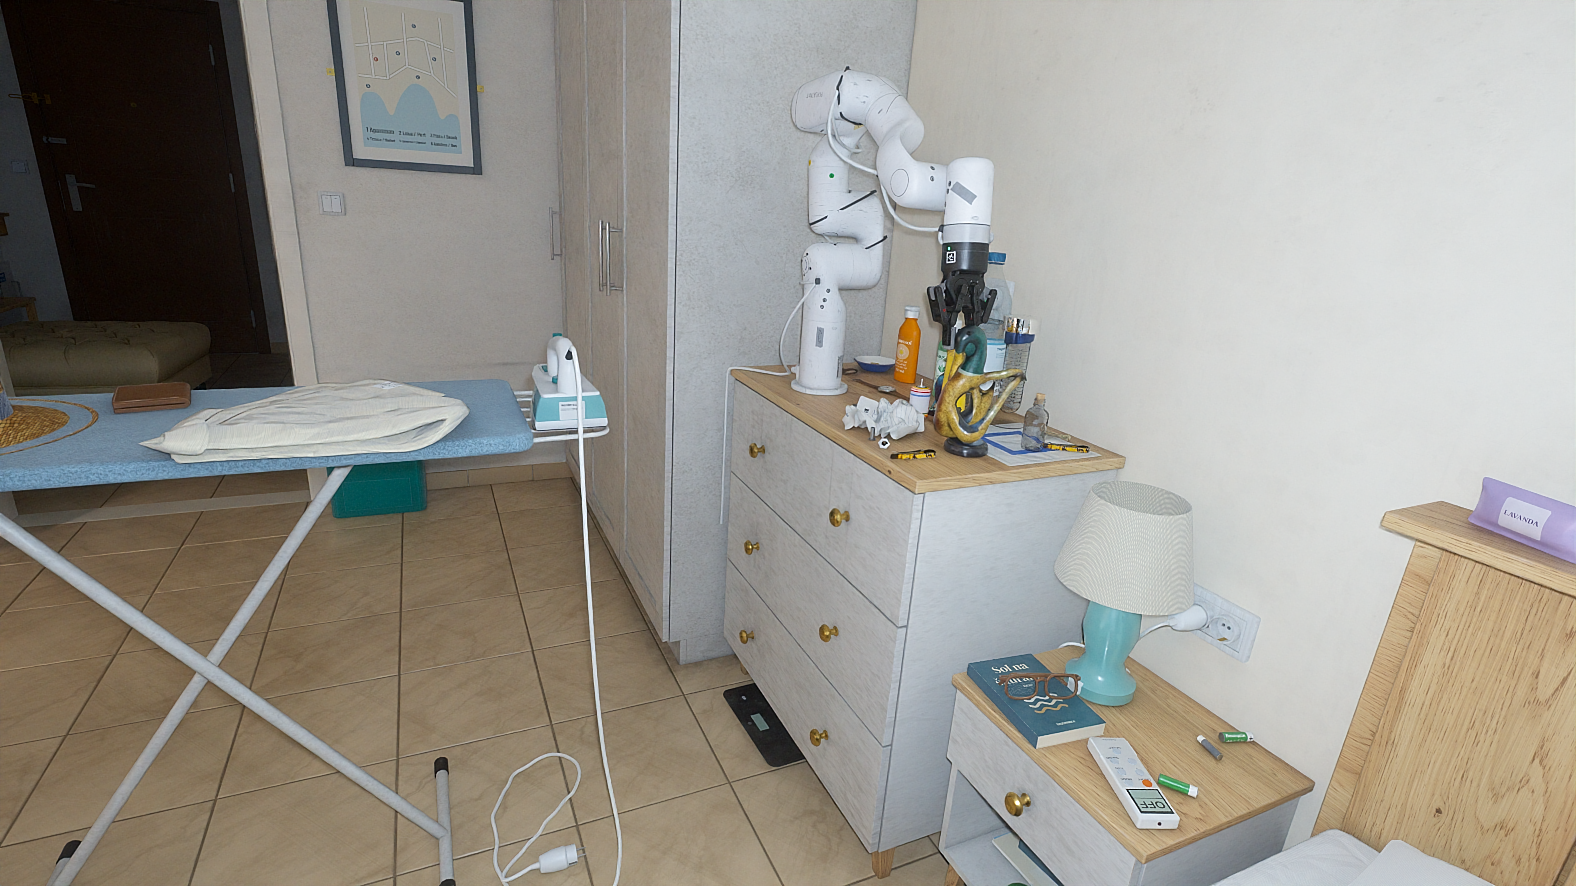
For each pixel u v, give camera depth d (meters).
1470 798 0.888
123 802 1.280
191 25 4.529
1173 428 1.269
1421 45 0.921
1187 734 1.181
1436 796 0.919
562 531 2.864
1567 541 0.771
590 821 1.577
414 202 2.816
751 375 1.770
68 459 0.957
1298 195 1.062
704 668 2.102
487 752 1.743
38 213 4.503
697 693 1.996
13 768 1.610
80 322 3.729
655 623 2.114
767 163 1.771
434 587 2.419
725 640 2.147
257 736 1.744
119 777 1.605
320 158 2.656
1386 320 0.977
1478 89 0.875
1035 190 1.509
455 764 1.701
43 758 1.641
